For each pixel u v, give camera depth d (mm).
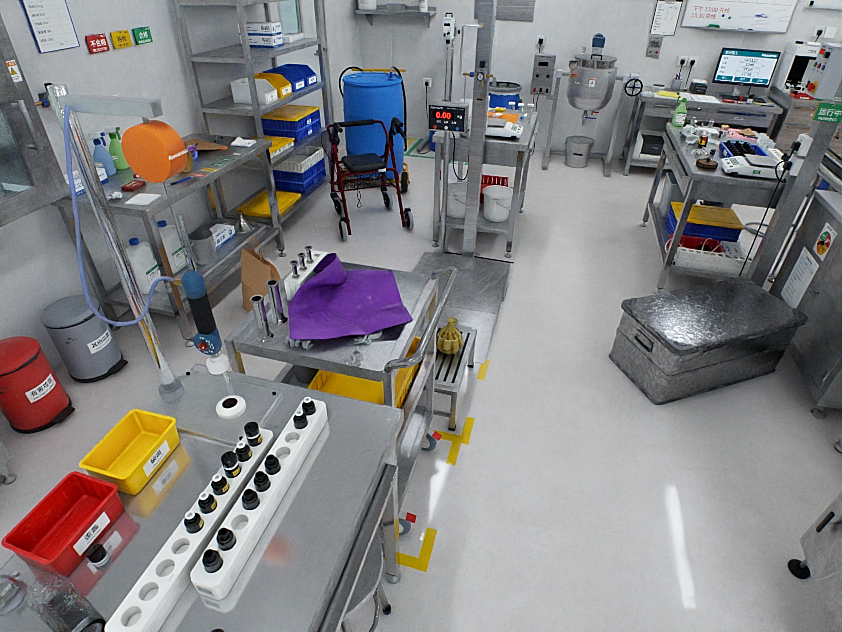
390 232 3767
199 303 989
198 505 916
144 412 1099
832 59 2096
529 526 1814
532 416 2259
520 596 1608
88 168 879
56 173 2067
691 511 1864
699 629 1522
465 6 4921
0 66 1743
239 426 1146
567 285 3180
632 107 5023
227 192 3636
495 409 2292
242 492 991
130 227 2819
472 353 2473
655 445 2126
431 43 5203
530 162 5134
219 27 3236
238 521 930
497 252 3528
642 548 1744
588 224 3929
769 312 2352
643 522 1828
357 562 951
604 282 3216
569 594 1614
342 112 5305
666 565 1693
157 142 788
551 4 4712
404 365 1229
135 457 1078
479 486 1953
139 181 2398
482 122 2890
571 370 2517
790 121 4177
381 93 3982
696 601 1592
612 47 4773
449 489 1941
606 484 1964
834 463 2045
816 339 2277
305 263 1618
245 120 3693
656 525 1817
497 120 3149
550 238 3719
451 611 1568
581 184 4643
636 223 3959
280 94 3280
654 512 1862
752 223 3980
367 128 4120
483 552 1731
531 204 4237
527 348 2657
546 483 1967
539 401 2337
